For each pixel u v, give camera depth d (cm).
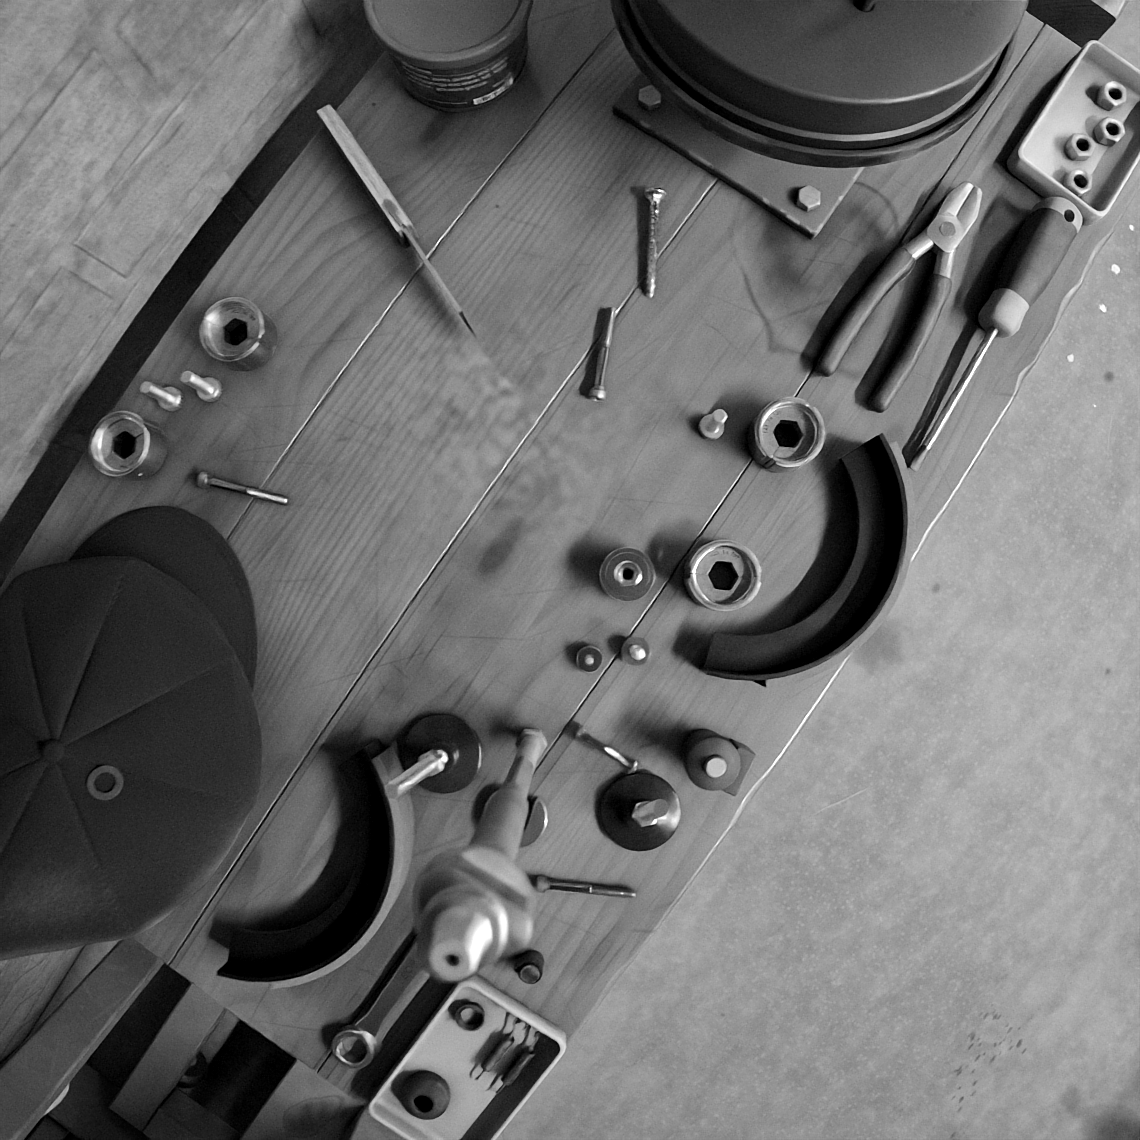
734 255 48.8
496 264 48.8
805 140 37.6
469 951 17.9
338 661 48.1
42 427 51.7
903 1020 130.8
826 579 48.2
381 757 45.1
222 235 56.6
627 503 48.4
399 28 42.8
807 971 131.1
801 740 132.4
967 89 36.2
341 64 55.2
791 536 48.3
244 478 48.4
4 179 37.2
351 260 48.8
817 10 34.2
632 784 47.2
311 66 52.6
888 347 48.6
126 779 41.5
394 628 48.1
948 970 131.1
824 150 37.6
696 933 131.4
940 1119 130.2
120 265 49.0
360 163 47.0
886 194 49.0
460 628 48.1
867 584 46.4
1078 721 132.4
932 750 132.3
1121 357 134.4
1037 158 48.7
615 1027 130.9
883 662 132.8
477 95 47.4
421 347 48.6
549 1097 130.4
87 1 34.9
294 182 49.0
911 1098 130.3
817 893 131.6
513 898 20.3
